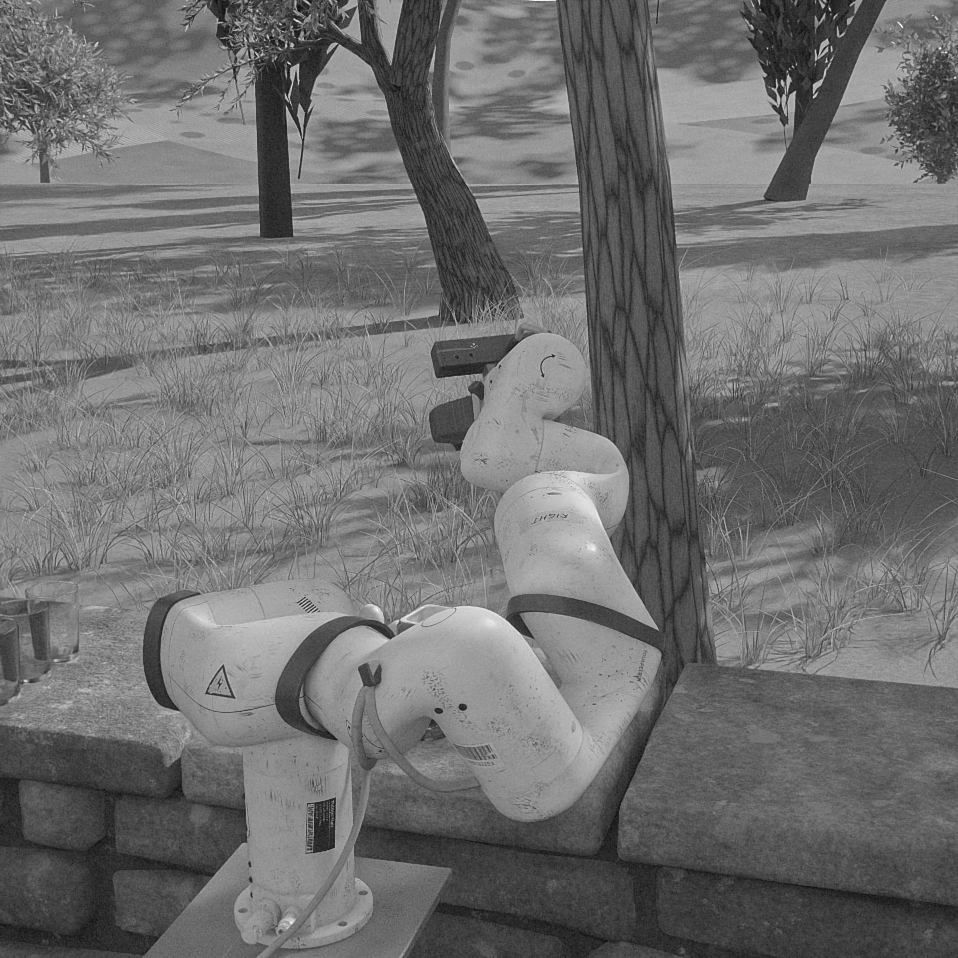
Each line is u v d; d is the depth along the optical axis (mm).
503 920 1788
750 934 1675
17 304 10911
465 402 1506
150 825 1867
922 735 1814
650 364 2981
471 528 5027
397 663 1025
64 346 9257
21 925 1967
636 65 2843
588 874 1725
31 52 47763
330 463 5946
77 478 5506
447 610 1047
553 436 1347
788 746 1788
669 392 3006
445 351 1500
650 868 1715
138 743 1829
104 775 1848
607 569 1106
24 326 9790
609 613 1100
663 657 3164
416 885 1420
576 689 1134
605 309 2971
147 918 1932
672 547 3095
